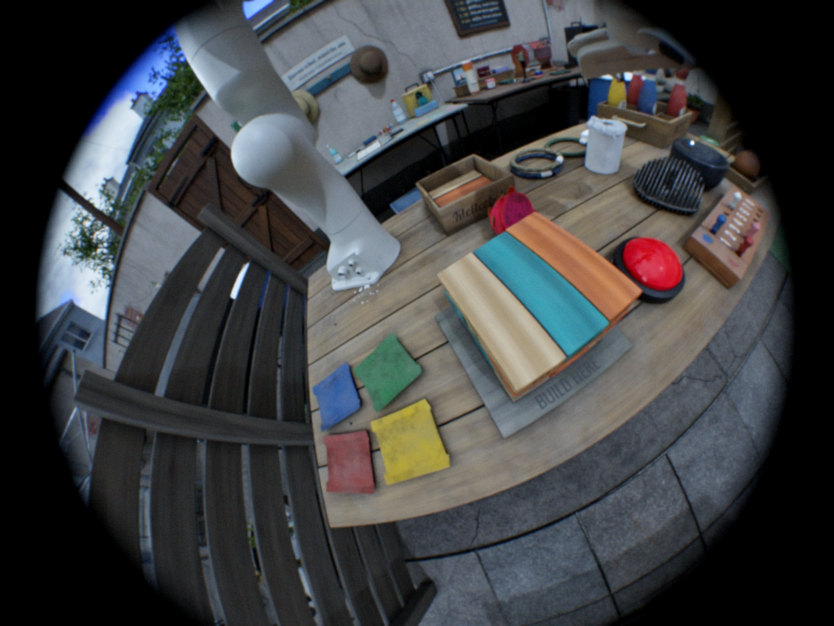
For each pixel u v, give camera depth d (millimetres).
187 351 423
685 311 174
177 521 182
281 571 284
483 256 213
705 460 317
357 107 1309
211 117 867
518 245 200
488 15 777
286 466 535
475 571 540
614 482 505
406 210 581
